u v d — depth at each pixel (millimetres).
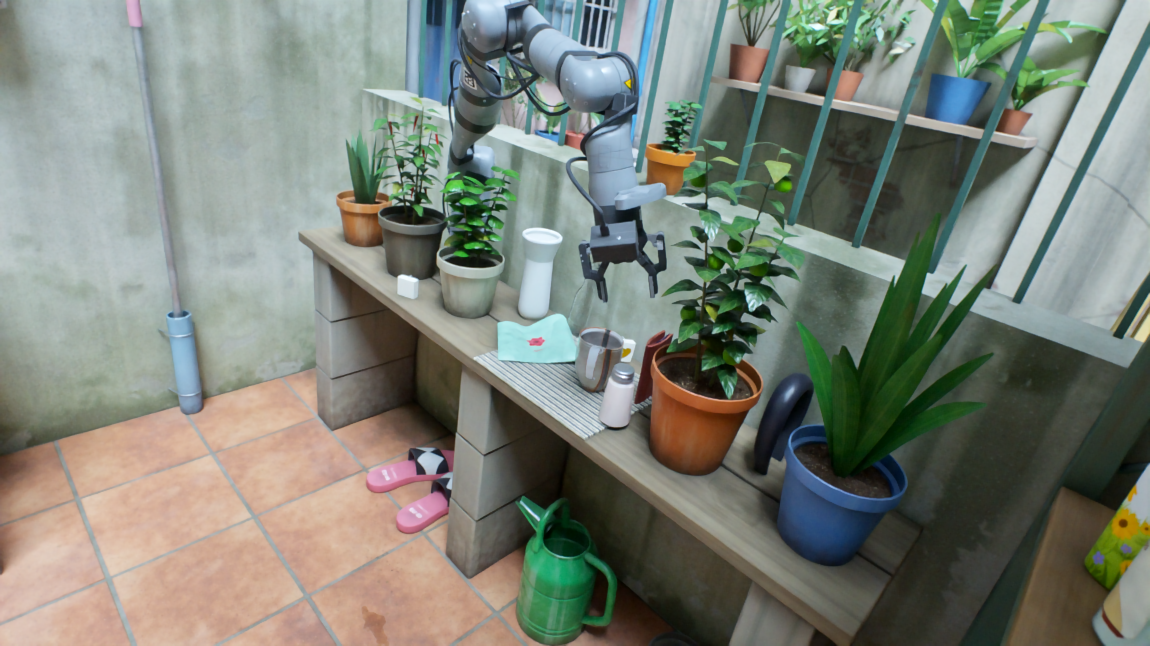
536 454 1443
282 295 1968
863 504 779
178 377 1780
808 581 827
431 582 1436
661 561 1411
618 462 995
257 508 1556
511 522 1490
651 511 1399
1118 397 718
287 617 1304
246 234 1812
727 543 869
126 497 1525
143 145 1544
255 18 1611
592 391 1162
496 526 1449
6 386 1537
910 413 803
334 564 1441
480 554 1447
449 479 1645
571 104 871
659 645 1277
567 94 868
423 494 1687
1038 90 1901
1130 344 841
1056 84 1873
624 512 1464
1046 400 826
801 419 1044
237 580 1365
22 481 1521
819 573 843
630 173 904
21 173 1399
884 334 743
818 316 1025
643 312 1290
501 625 1363
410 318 1359
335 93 1837
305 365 2131
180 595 1313
